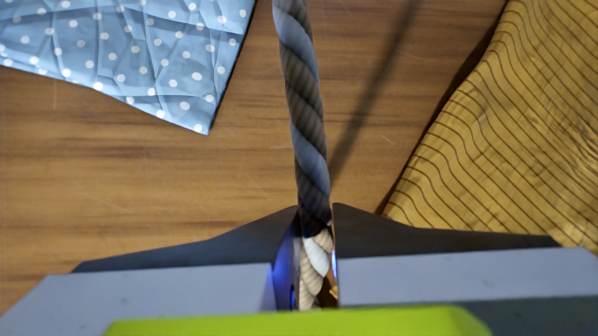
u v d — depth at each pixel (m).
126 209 0.208
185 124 0.212
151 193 0.211
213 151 0.217
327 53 0.230
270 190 0.218
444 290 0.051
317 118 0.102
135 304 0.054
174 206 0.211
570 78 0.246
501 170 0.234
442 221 0.226
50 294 0.058
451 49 0.240
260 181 0.218
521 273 0.053
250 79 0.223
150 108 0.210
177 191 0.212
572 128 0.243
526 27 0.237
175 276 0.060
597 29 0.250
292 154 0.222
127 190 0.209
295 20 0.101
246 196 0.216
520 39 0.235
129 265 0.069
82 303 0.055
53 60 0.206
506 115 0.237
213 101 0.216
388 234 0.075
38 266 0.200
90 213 0.206
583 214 0.236
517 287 0.050
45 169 0.206
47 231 0.203
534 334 0.050
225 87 0.219
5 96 0.207
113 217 0.207
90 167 0.208
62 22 0.209
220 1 0.218
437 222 0.226
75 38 0.209
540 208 0.235
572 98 0.245
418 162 0.219
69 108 0.210
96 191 0.207
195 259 0.069
